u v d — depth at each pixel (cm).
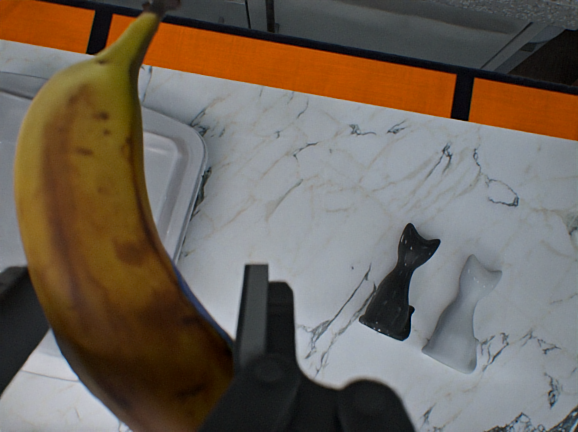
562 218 45.0
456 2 47.8
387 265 44.4
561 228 45.0
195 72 46.0
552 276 44.5
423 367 43.6
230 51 46.2
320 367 43.5
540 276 44.5
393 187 45.1
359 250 44.5
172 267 11.5
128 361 10.0
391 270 44.4
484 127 45.8
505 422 43.3
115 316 10.2
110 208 10.9
